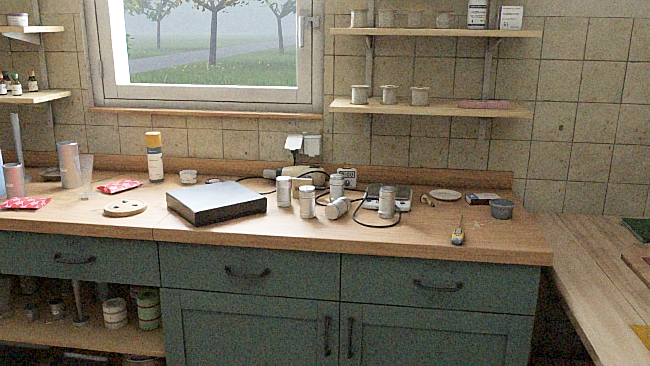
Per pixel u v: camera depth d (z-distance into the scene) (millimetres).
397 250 1554
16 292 2243
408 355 1686
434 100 1990
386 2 1958
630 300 1388
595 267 1580
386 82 2037
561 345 2241
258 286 1682
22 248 1768
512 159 2052
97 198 1914
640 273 1504
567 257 1648
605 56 1902
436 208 1841
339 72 2051
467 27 1816
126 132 2245
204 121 2183
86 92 2220
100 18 2155
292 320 1709
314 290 1658
